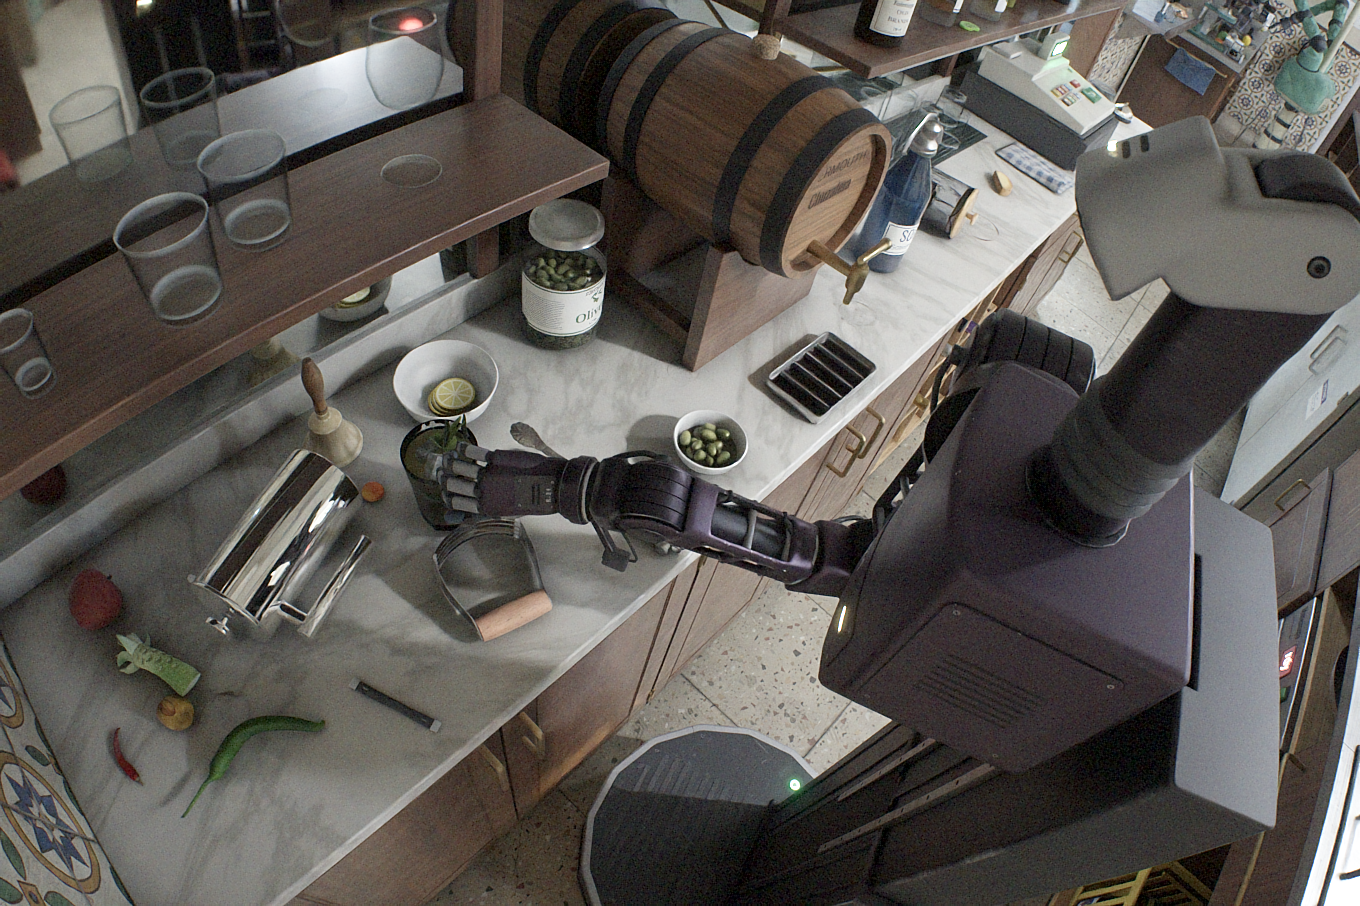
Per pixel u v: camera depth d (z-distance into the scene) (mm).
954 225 1418
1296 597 1384
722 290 1010
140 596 756
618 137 982
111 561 771
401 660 785
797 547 744
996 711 412
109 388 507
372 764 711
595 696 1155
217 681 723
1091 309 3040
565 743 1227
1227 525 459
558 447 996
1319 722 1091
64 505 719
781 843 1151
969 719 431
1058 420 422
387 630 803
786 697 1777
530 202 743
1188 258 246
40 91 455
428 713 757
